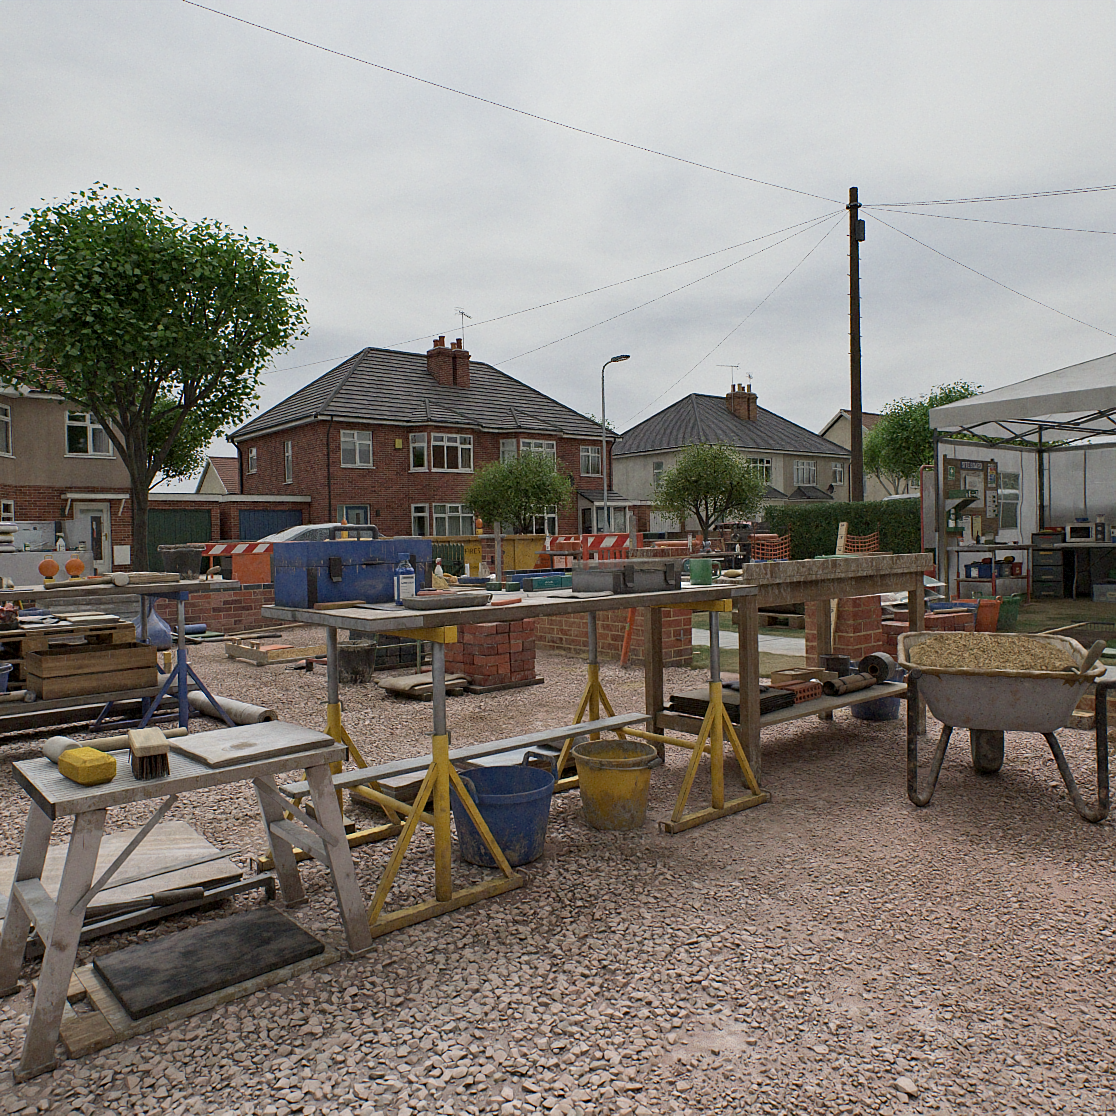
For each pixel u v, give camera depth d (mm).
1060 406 9192
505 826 2564
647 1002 1844
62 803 1663
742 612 3336
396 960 2049
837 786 3359
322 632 9470
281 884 2345
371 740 4293
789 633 8302
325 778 2009
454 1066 1638
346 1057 1676
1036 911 2241
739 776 3512
